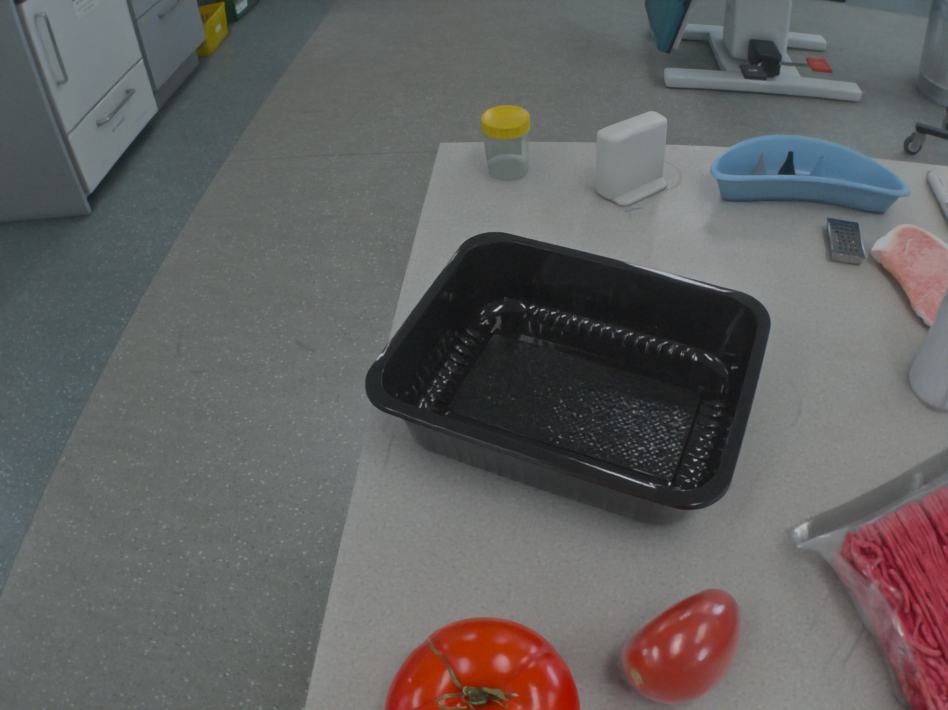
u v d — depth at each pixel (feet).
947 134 6.584
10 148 6.714
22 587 4.187
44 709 3.570
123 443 5.042
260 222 6.815
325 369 5.413
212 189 7.340
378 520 1.469
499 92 8.249
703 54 8.774
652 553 1.364
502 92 8.243
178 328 5.870
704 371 1.672
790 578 1.285
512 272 1.818
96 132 7.238
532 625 1.284
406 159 7.354
